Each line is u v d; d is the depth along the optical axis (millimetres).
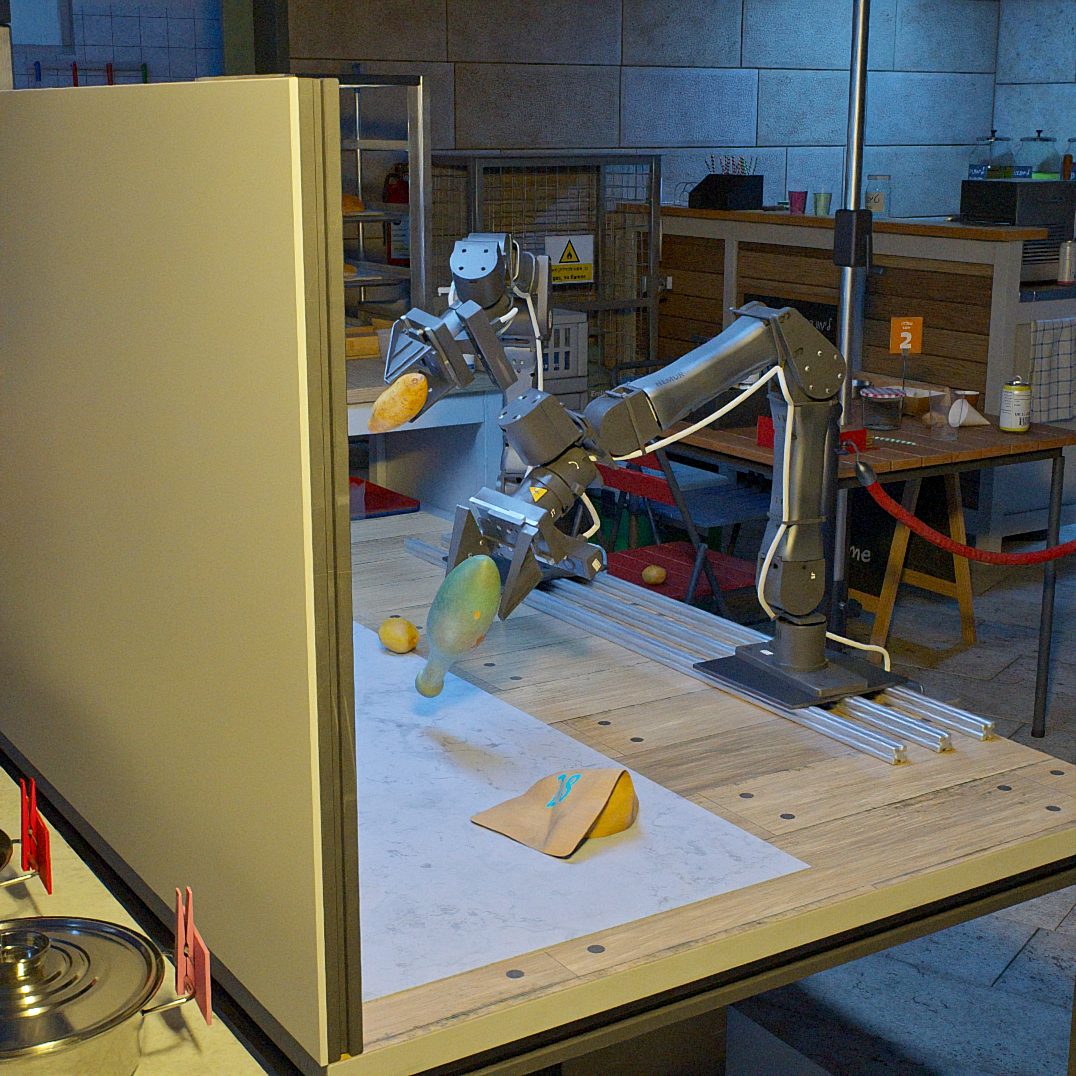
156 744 1495
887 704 2058
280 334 1161
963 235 5483
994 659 4663
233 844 1365
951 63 7951
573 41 6850
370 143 4477
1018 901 1694
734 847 1647
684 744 1924
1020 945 3048
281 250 1142
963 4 7916
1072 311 5615
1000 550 5660
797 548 2020
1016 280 5440
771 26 7356
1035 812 1738
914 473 3668
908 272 5805
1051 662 4639
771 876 1584
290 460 1174
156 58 8971
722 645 2226
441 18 6520
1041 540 5987
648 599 2453
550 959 1431
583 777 1688
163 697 1463
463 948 1445
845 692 2017
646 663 2211
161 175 1310
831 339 6165
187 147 1258
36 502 1716
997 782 1816
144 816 1550
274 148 1131
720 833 1679
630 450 1912
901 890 1581
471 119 6677
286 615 1214
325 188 1129
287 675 1227
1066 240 5719
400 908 1518
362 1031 1282
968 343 5614
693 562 3896
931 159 8007
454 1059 1335
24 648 1826
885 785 1807
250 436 1228
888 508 3282
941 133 8007
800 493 2010
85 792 1701
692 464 7300
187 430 1333
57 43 8783
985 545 5639
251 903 1347
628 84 7029
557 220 6461
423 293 4338
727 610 3693
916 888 1592
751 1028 2318
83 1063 1031
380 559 2732
